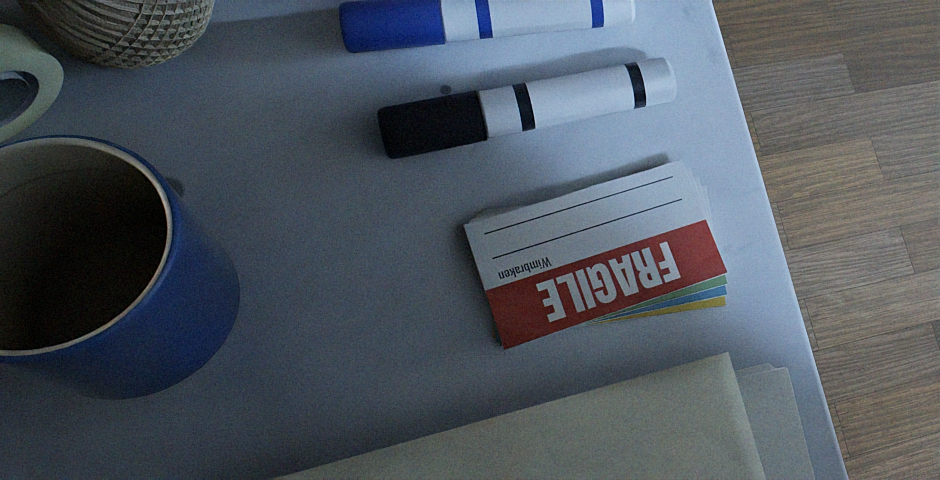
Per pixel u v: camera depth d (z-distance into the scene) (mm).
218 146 477
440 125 482
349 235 475
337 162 487
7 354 343
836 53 1437
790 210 1328
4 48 425
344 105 498
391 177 490
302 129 489
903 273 1330
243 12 505
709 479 435
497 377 465
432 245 482
